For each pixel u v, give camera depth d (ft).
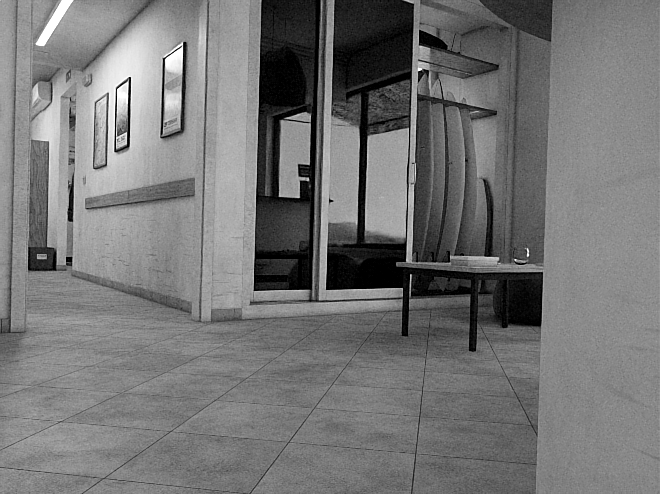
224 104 12.422
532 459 4.891
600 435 2.321
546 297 2.998
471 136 17.087
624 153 2.224
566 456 2.591
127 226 18.042
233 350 9.257
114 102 19.537
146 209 16.513
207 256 12.258
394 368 8.279
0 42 10.110
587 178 2.469
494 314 15.157
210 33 12.157
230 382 7.199
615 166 2.274
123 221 18.416
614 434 2.238
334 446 5.062
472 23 17.987
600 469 2.316
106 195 19.971
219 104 12.360
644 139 2.125
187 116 14.019
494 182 17.824
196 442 5.060
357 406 6.313
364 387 7.147
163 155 15.398
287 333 11.095
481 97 18.297
